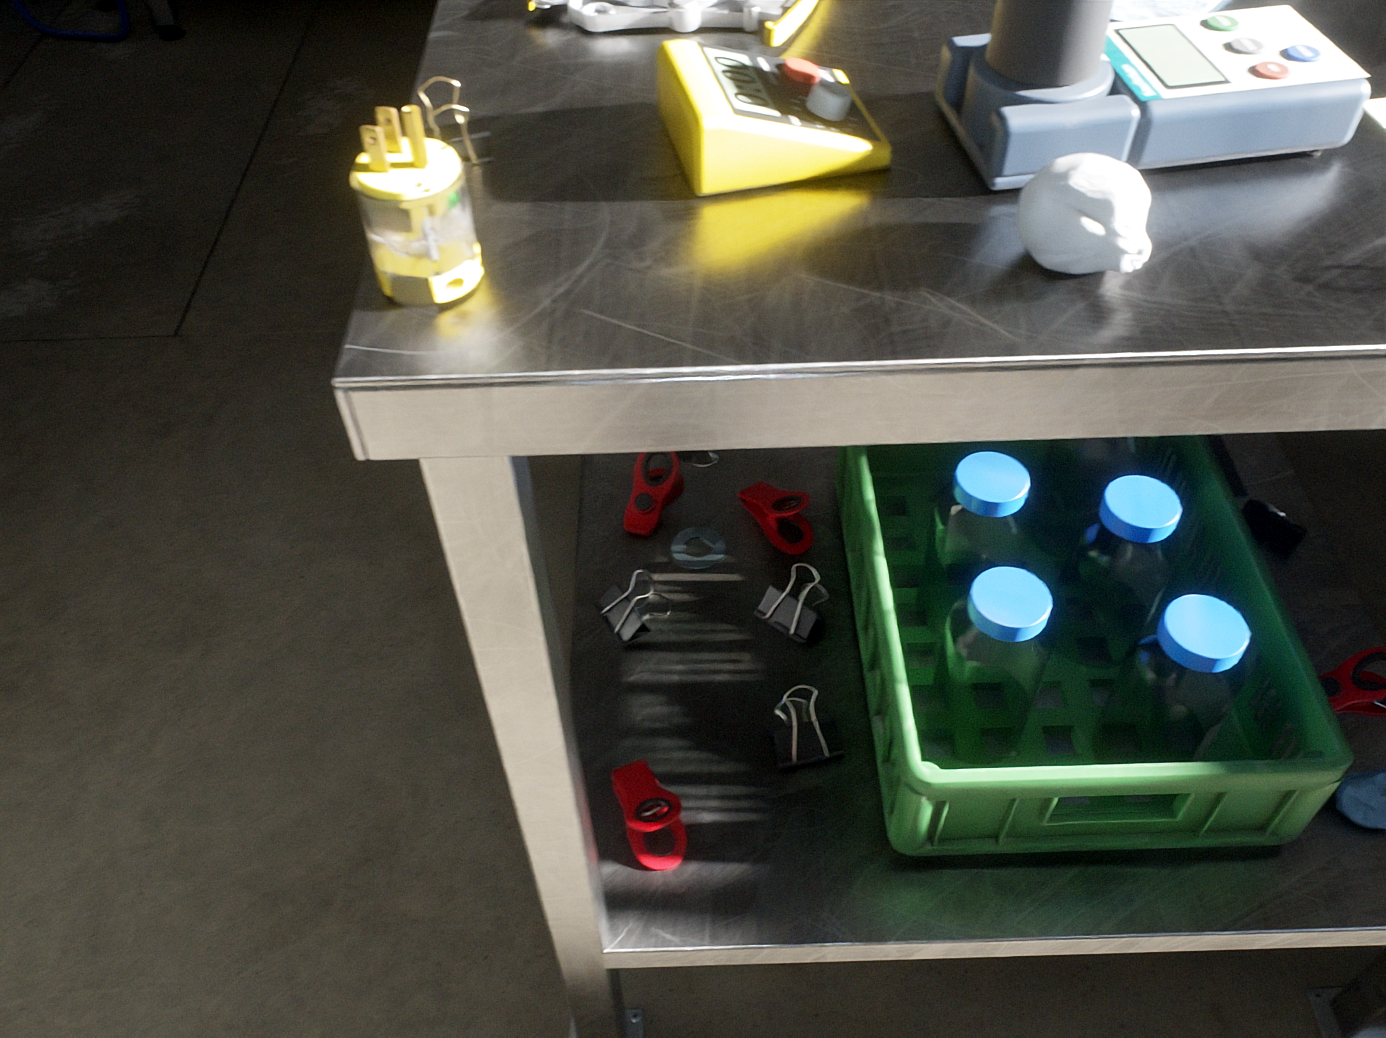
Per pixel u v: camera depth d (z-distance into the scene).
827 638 0.996
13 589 1.379
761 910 0.836
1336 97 0.456
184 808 1.180
